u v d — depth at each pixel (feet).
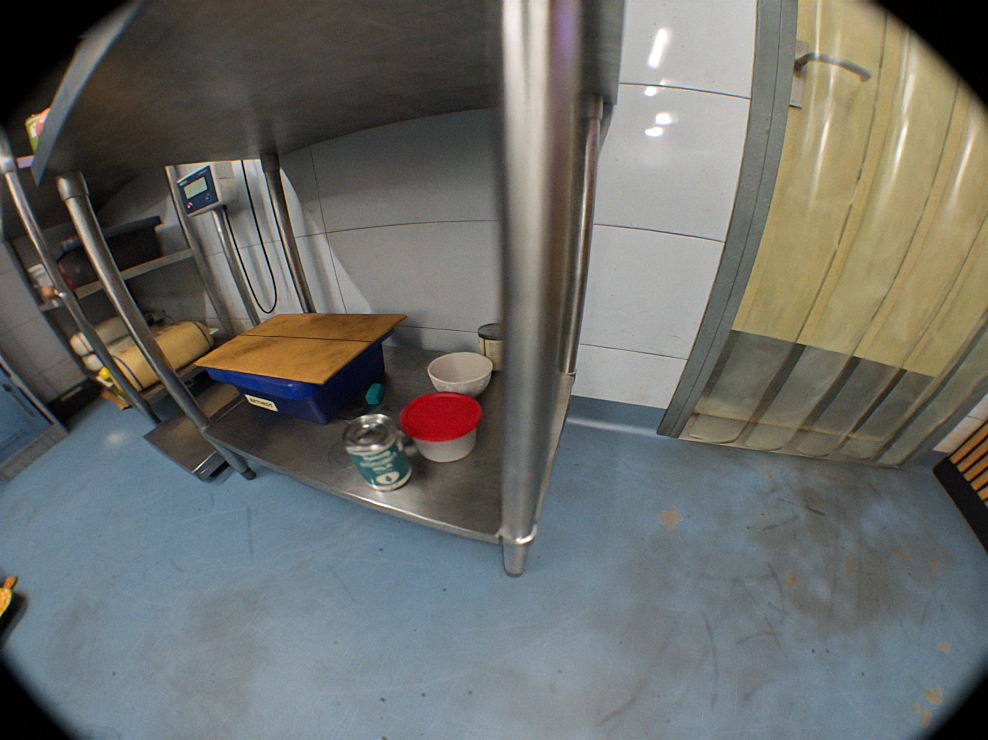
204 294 3.198
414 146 1.620
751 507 1.922
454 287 2.301
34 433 1.981
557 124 0.326
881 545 1.380
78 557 1.241
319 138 1.534
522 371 0.621
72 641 0.725
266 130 1.119
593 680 1.109
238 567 1.554
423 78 0.867
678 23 0.751
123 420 2.815
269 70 0.552
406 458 1.434
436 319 2.544
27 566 0.970
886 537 1.418
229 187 1.837
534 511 1.056
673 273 1.778
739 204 1.328
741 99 0.946
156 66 0.304
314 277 2.569
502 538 1.238
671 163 1.335
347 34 0.466
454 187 1.776
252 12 0.267
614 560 1.717
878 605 1.036
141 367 2.400
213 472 2.208
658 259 1.752
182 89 0.464
